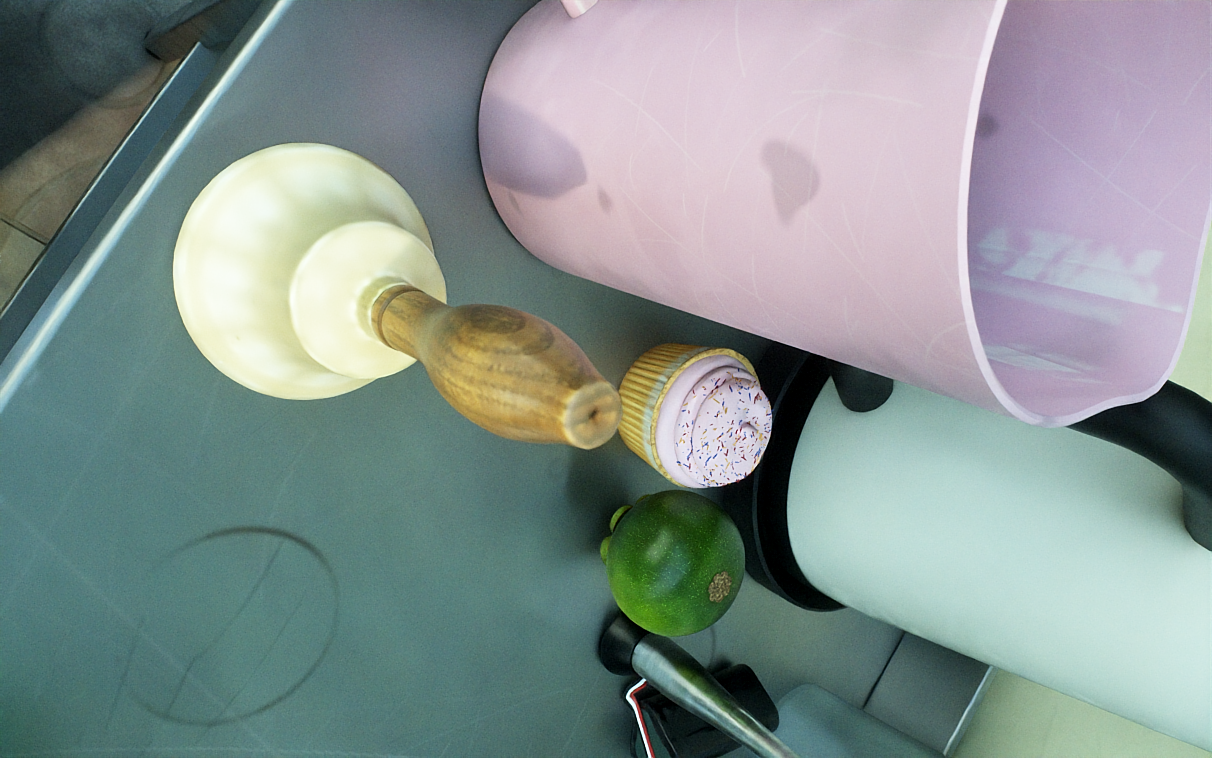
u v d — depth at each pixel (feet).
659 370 1.124
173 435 0.844
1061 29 0.725
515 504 1.116
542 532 1.155
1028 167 0.801
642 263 0.783
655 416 1.085
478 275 1.000
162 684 0.898
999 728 1.720
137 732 0.893
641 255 0.772
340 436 0.949
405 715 1.096
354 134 0.876
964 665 1.698
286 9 0.809
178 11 2.387
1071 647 1.001
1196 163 0.688
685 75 0.650
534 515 1.140
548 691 1.236
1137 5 0.666
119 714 0.878
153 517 0.852
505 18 0.942
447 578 1.082
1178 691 0.919
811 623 1.595
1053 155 0.781
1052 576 0.998
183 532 0.873
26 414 0.762
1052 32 0.732
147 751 0.905
